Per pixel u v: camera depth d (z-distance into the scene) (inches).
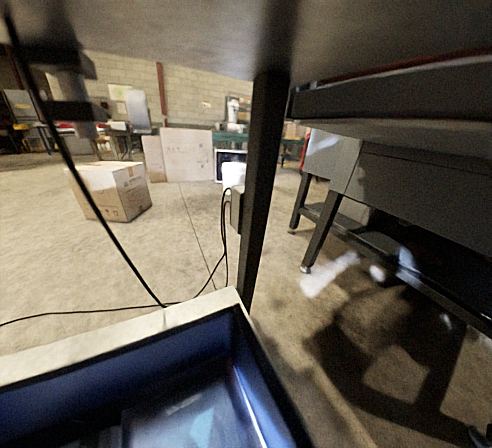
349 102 7.05
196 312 13.54
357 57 4.61
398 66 6.06
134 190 46.51
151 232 42.06
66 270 27.69
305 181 38.51
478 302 17.05
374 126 6.94
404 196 15.93
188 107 199.59
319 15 3.16
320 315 24.99
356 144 19.56
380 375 17.51
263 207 10.85
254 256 13.24
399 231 33.99
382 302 27.49
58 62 4.83
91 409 7.10
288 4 2.97
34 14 2.95
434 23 2.65
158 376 8.50
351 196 21.57
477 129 3.96
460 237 12.32
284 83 7.21
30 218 42.13
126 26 3.84
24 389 4.49
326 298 28.01
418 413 14.01
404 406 14.67
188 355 8.79
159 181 82.40
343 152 21.40
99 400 7.03
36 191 61.37
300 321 23.96
